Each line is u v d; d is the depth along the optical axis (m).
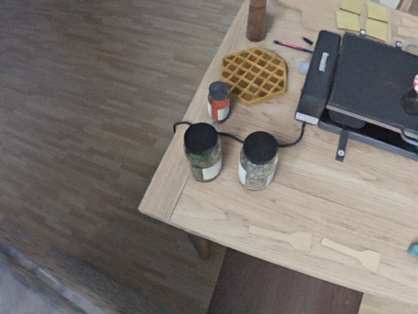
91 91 1.800
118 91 1.790
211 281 1.320
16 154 1.632
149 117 1.701
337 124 0.736
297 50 0.897
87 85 1.822
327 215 0.680
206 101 0.826
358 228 0.663
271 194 0.708
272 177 0.693
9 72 1.918
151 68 1.856
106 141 1.645
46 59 1.945
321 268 0.630
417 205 0.678
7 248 0.528
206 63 1.856
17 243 0.621
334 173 0.724
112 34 2.009
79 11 2.149
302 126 0.751
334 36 0.771
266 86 0.824
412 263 0.620
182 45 1.931
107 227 1.440
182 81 1.802
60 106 1.763
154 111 1.717
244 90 0.814
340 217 0.677
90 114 1.727
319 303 0.852
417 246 0.608
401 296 0.591
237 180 0.726
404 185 0.702
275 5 0.991
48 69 1.902
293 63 0.875
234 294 0.876
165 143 1.627
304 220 0.678
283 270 0.901
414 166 0.722
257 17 0.836
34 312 0.394
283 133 0.776
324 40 0.765
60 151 1.629
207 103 0.823
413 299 0.585
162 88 1.785
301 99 0.700
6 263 0.440
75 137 1.664
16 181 1.559
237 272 0.904
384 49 0.746
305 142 0.763
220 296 0.875
